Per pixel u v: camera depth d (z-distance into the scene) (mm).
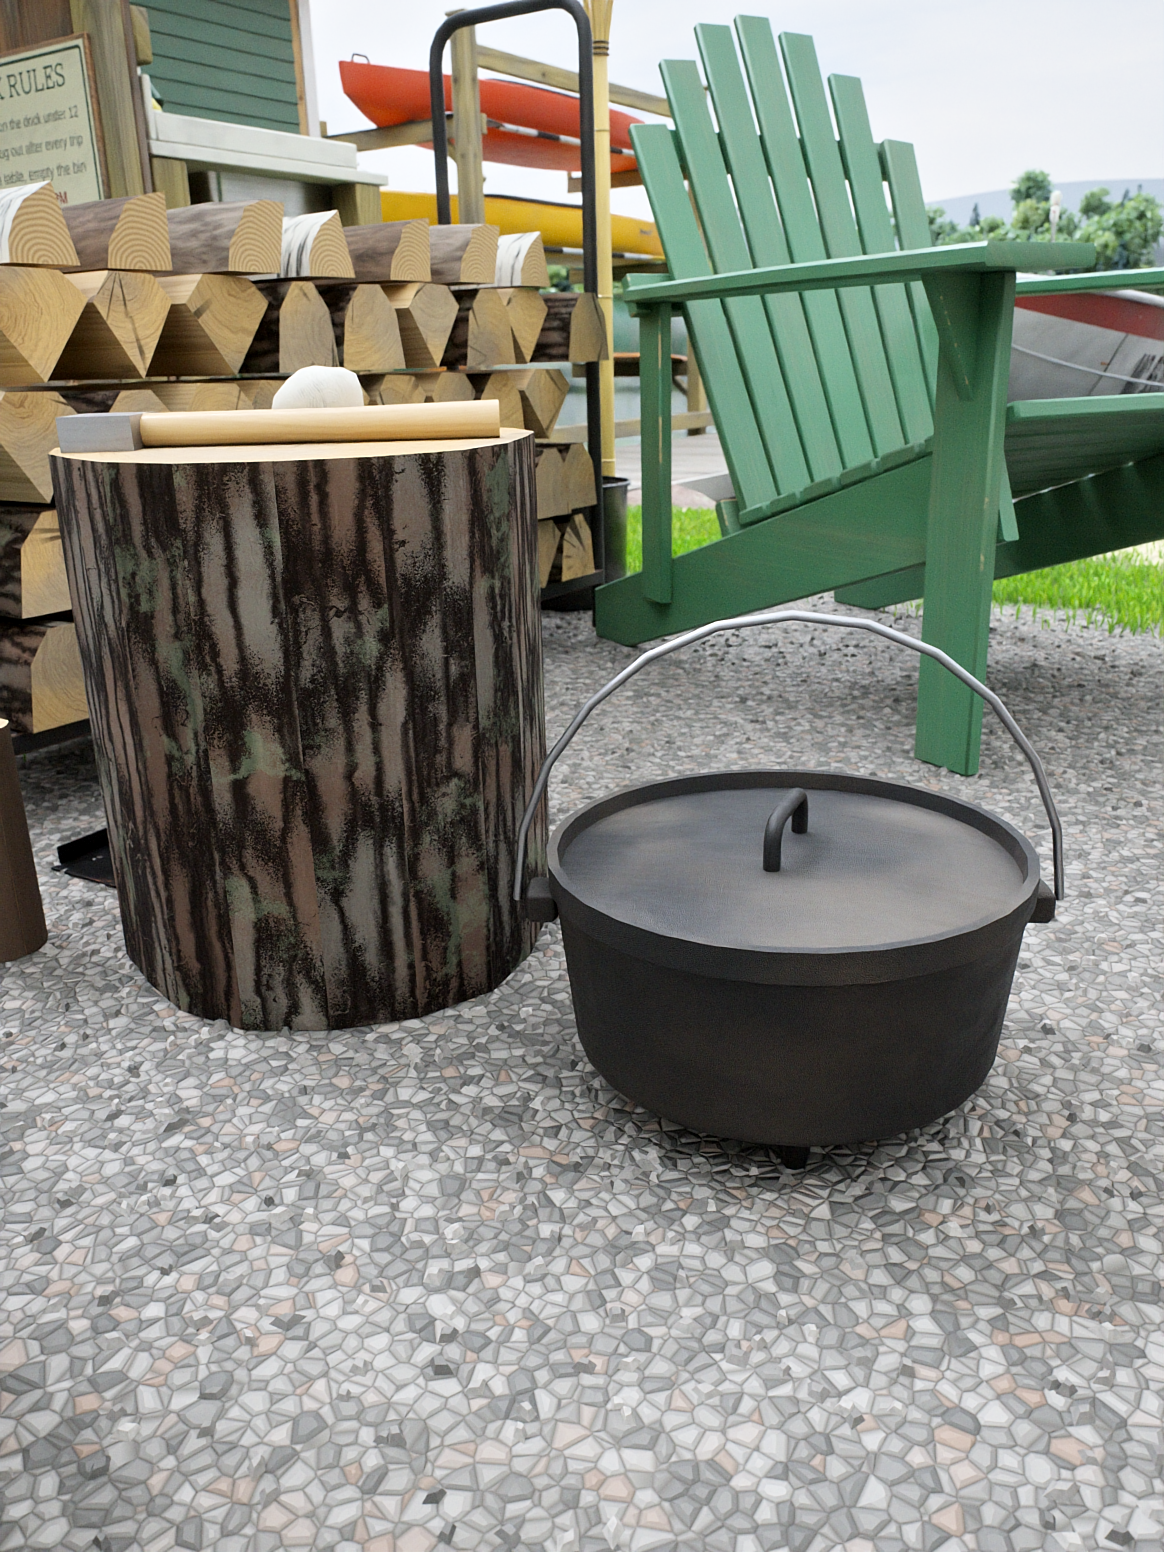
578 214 6491
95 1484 570
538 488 1983
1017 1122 815
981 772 1479
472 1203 752
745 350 1903
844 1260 696
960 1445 578
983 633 1410
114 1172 790
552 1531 541
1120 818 1318
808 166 2020
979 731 1450
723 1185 762
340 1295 681
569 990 1000
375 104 5584
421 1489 563
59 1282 696
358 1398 613
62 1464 581
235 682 865
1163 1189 747
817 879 772
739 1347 638
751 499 1868
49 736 1378
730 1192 755
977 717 1442
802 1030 694
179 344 1481
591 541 2187
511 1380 621
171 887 945
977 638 1409
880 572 1560
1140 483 1830
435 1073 889
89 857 1288
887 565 1546
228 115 7469
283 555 835
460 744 926
